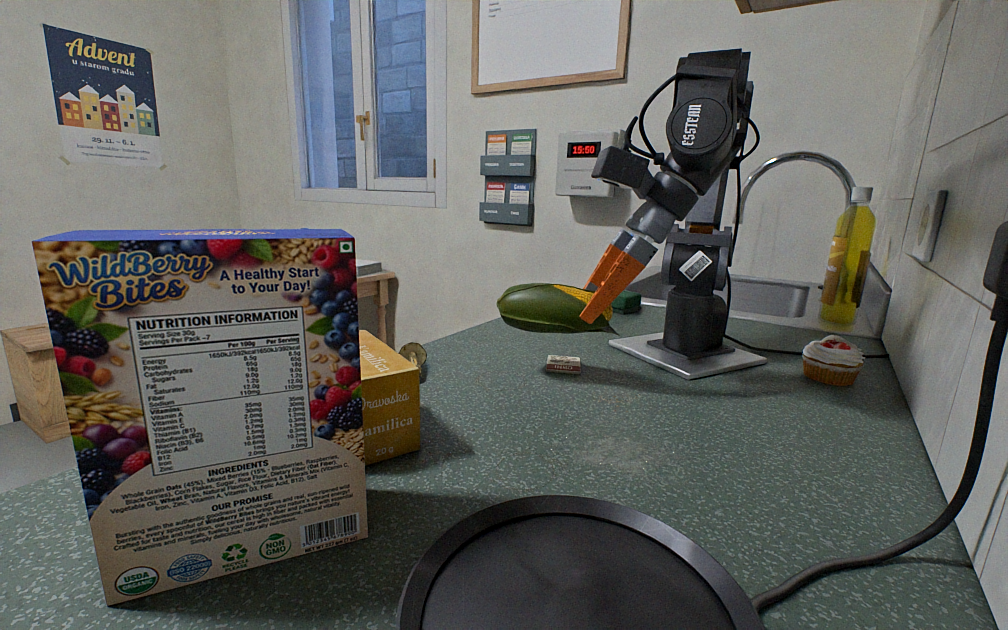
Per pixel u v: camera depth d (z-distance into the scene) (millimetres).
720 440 462
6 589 271
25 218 2198
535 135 1780
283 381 273
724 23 1391
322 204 2543
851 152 1285
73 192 2323
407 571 292
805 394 578
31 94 2151
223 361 257
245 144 2832
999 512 285
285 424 279
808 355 629
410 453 423
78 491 358
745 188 1158
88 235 235
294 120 2543
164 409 251
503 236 1948
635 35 1530
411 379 406
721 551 316
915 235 691
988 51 493
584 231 1750
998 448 302
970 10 610
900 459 437
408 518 339
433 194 2111
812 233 1367
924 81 874
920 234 602
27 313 2254
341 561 298
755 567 304
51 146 2233
